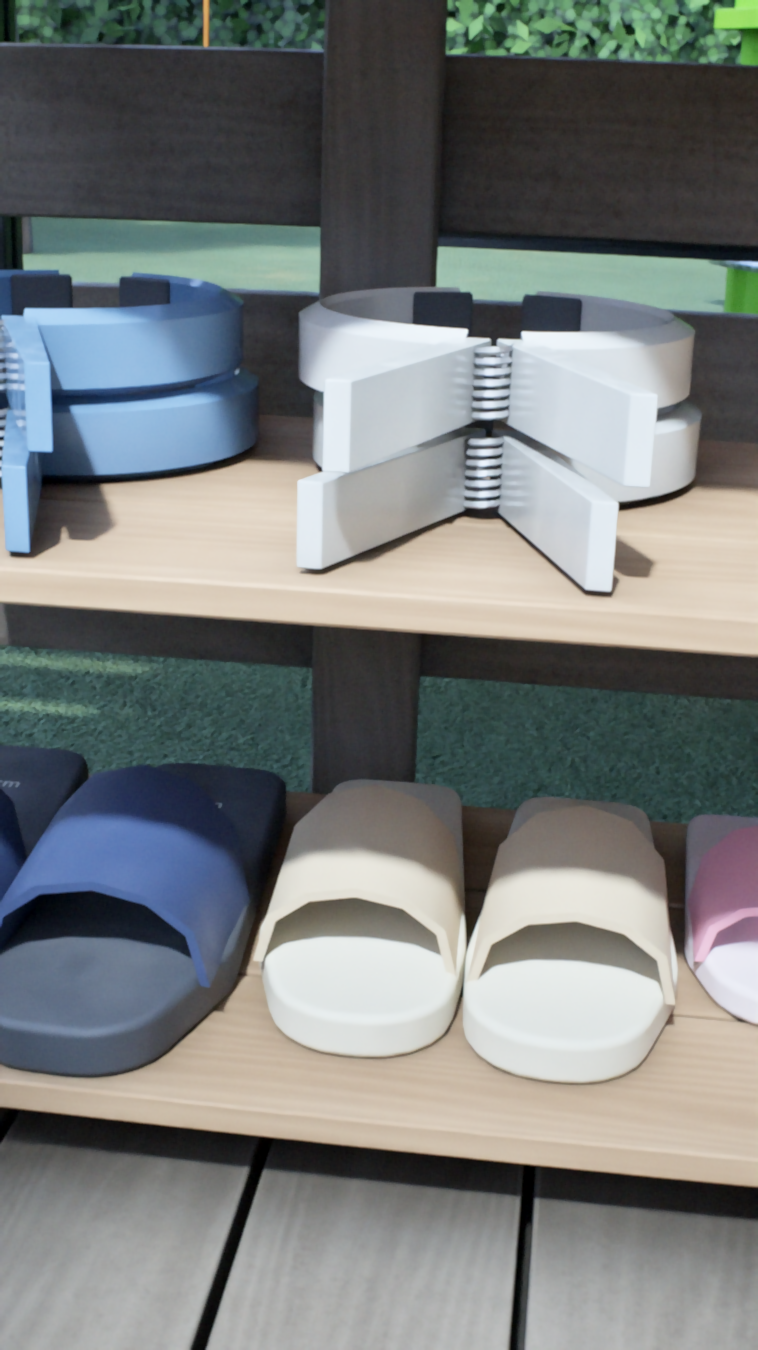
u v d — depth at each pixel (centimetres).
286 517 67.0
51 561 59.8
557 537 60.2
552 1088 67.7
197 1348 61.5
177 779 76.2
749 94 85.6
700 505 71.5
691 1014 73.8
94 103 90.2
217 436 74.2
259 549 62.2
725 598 58.1
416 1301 62.9
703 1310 62.8
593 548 56.9
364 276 89.0
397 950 73.9
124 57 89.1
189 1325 61.2
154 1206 67.8
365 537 61.1
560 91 86.8
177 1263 64.5
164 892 70.0
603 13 549.9
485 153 88.4
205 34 230.7
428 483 64.6
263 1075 67.9
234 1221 67.6
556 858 73.1
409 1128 65.1
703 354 90.6
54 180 92.0
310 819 77.4
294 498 70.2
